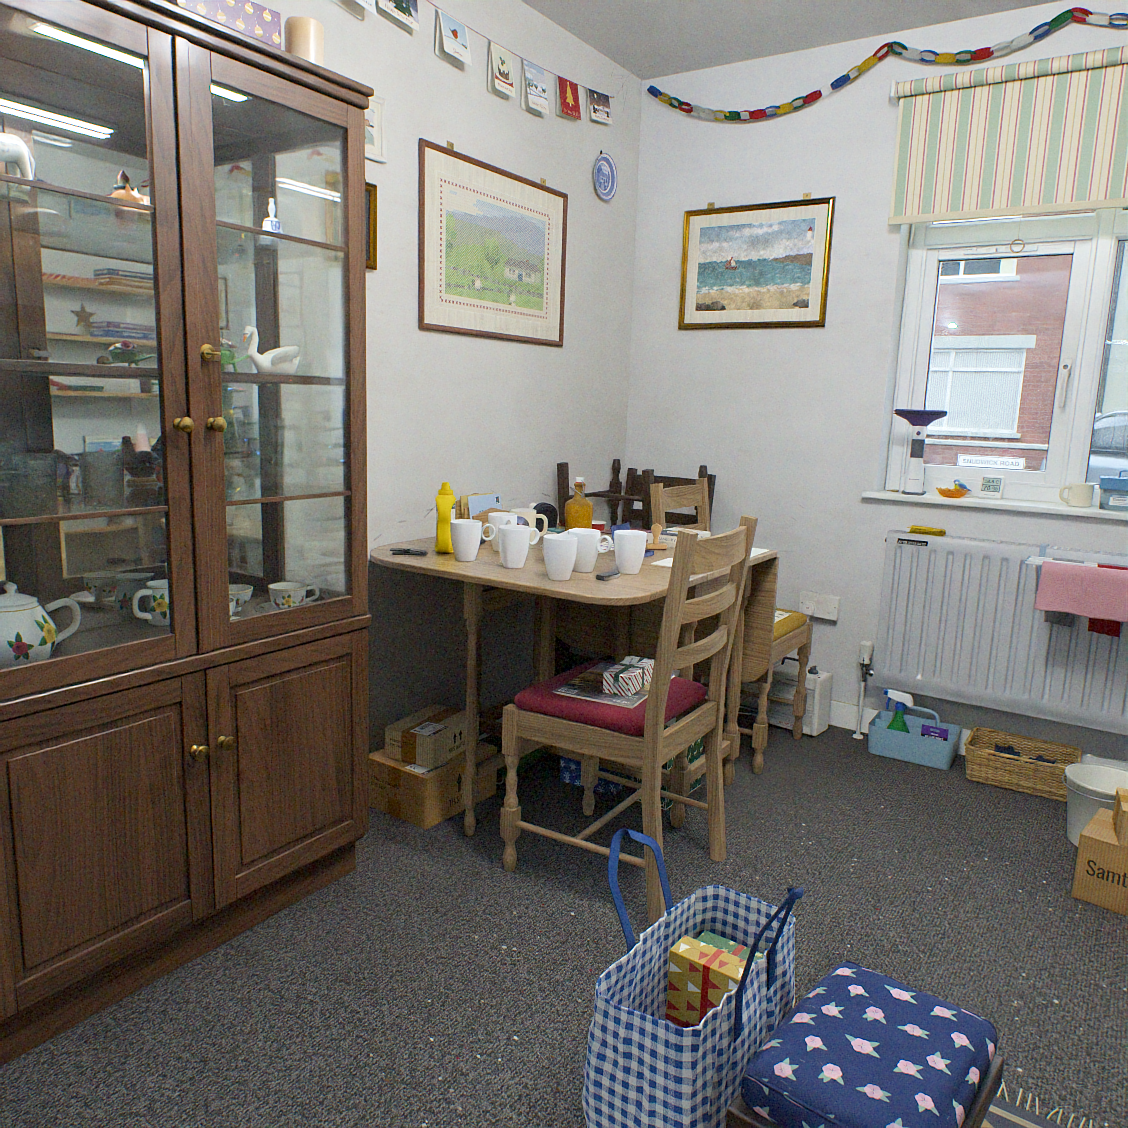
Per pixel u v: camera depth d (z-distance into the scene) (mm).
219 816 1792
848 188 3059
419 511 2686
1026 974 1879
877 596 3185
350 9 2232
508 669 3178
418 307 2569
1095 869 2144
